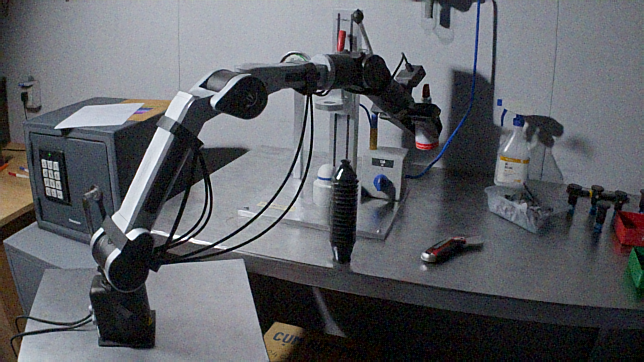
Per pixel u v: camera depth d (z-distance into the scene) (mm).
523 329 1514
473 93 1296
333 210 883
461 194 1243
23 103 1831
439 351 1638
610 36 1164
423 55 1359
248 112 689
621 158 1255
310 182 1260
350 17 1095
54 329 664
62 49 1764
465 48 1316
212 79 712
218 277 869
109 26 1656
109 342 660
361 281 881
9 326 1288
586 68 1219
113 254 620
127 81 1700
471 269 891
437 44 1337
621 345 1411
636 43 1138
